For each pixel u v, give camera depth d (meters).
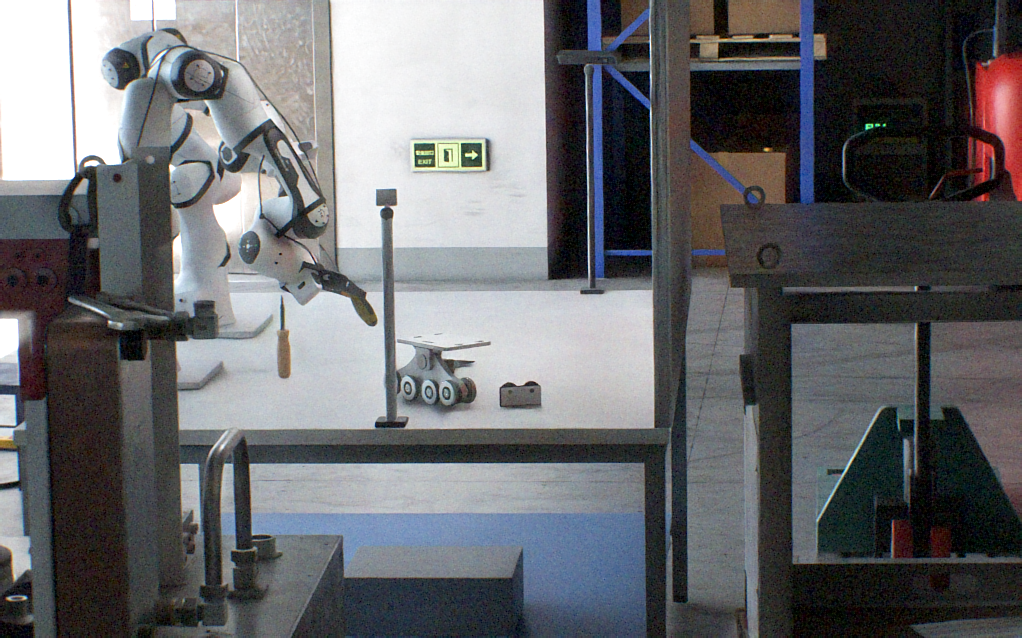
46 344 4.358
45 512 4.382
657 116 5.631
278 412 5.954
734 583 7.860
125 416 4.390
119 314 4.375
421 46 13.637
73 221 4.654
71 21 14.027
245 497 4.909
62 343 4.357
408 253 13.790
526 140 13.652
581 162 15.656
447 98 13.661
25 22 14.022
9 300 4.687
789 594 6.008
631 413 5.875
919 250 6.145
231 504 8.961
